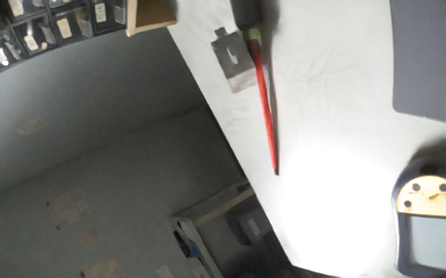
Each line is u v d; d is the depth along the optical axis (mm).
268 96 233
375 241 170
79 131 1106
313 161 212
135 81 977
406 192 115
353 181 176
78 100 847
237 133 318
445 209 90
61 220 1245
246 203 1649
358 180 171
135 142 1608
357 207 180
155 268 1382
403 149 126
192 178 1686
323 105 177
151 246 1426
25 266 1034
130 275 1309
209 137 1841
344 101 157
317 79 171
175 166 1667
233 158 1849
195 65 344
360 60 132
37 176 1260
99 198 1396
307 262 284
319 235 242
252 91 252
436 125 99
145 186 1541
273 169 268
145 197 1518
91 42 601
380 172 149
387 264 161
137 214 1461
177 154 1700
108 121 1206
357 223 185
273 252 1578
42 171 1273
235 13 181
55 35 243
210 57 298
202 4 260
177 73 1119
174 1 317
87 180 1399
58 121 890
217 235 1618
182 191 1629
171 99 1407
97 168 1450
